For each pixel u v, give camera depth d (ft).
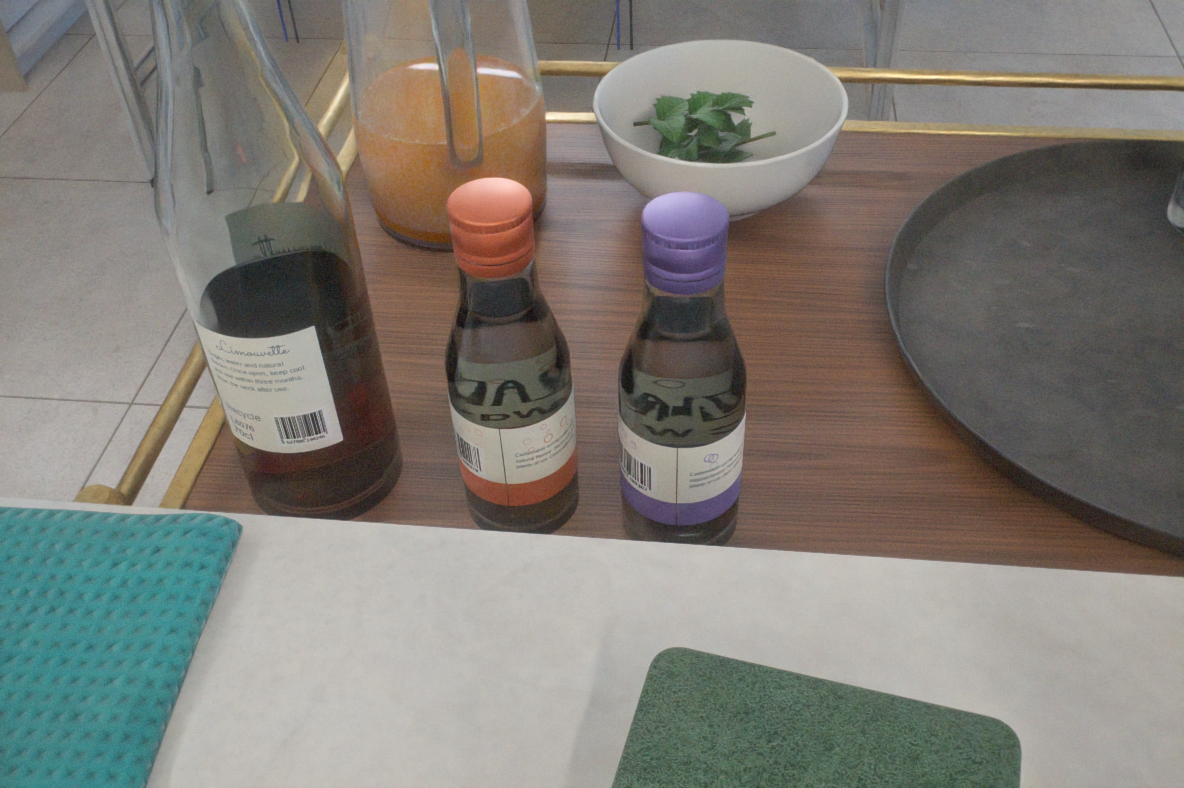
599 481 1.886
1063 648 1.143
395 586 1.230
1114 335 2.075
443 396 2.046
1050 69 8.063
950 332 2.097
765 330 2.141
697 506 1.675
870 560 1.231
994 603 1.185
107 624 1.168
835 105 2.348
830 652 1.151
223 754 1.095
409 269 2.317
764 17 8.794
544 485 1.726
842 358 2.078
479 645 1.172
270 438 1.700
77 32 9.068
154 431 1.807
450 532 1.281
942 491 1.842
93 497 1.642
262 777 1.076
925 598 1.193
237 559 1.265
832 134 2.214
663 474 1.634
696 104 2.396
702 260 1.430
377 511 1.857
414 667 1.156
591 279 2.271
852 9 8.836
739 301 2.205
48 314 6.505
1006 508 1.812
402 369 2.102
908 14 8.742
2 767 1.056
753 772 0.947
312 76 8.394
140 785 1.052
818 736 0.968
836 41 8.474
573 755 1.080
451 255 2.346
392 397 2.049
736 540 1.787
